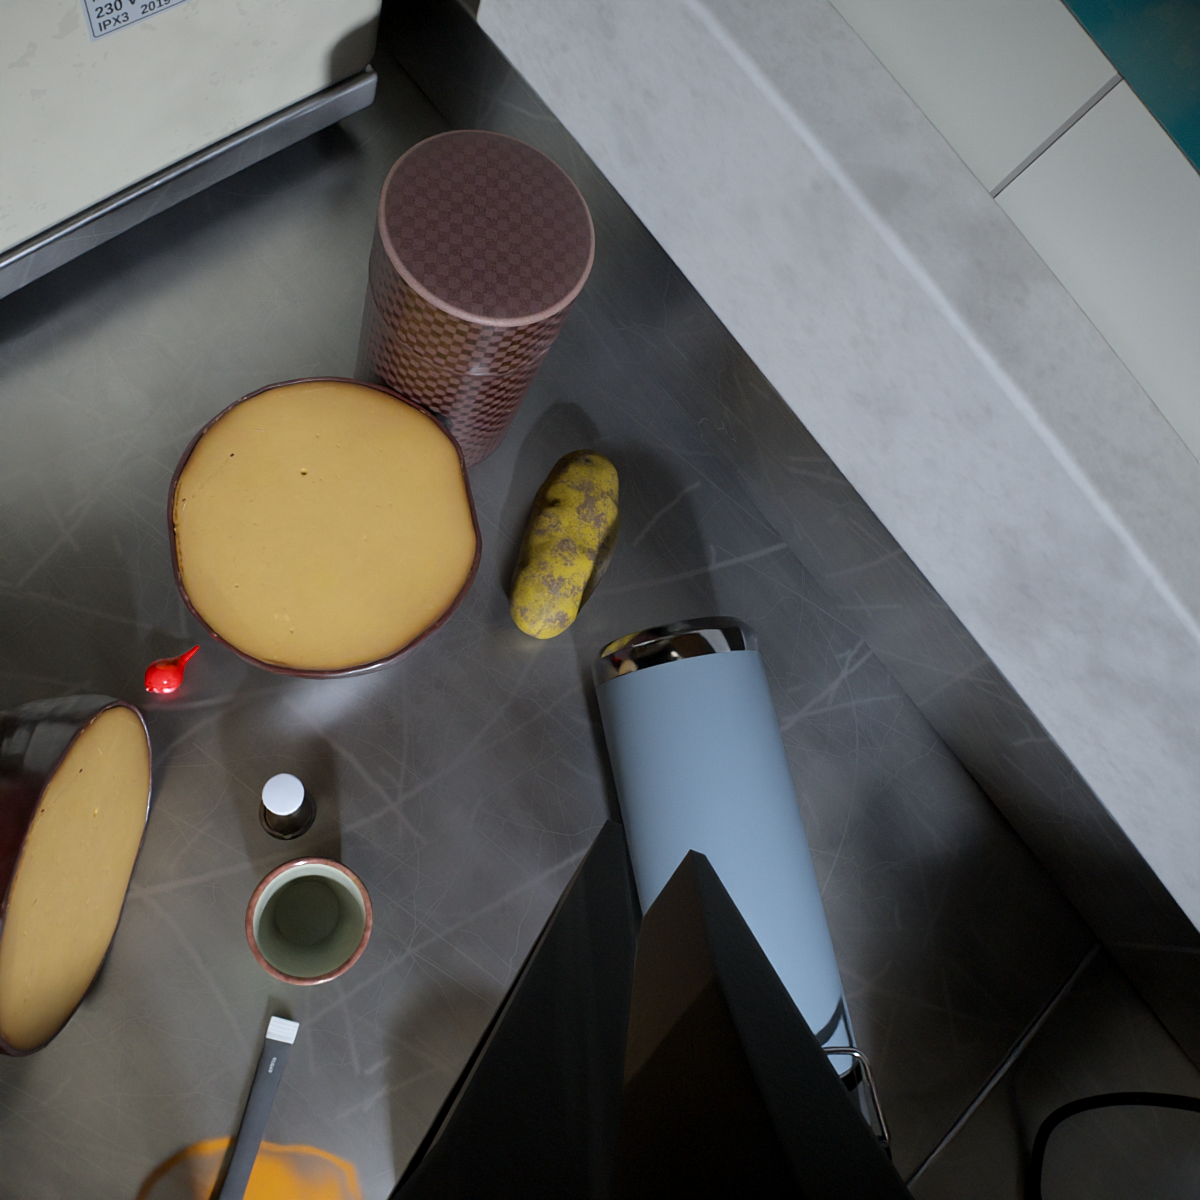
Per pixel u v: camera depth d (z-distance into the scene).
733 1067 0.069
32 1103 0.397
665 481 0.543
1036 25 0.301
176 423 0.476
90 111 0.384
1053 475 0.335
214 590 0.404
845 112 0.334
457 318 0.364
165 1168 0.404
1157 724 0.367
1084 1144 0.527
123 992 0.416
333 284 0.514
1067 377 0.335
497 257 0.369
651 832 0.435
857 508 0.489
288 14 0.414
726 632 0.446
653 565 0.530
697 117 0.358
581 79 0.391
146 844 0.432
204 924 0.431
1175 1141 0.543
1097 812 0.490
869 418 0.386
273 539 0.412
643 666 0.441
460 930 0.461
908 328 0.345
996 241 0.340
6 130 0.363
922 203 0.334
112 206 0.445
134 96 0.394
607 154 0.407
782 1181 0.060
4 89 0.348
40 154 0.385
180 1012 0.421
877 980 0.514
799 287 0.372
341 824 0.457
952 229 0.335
